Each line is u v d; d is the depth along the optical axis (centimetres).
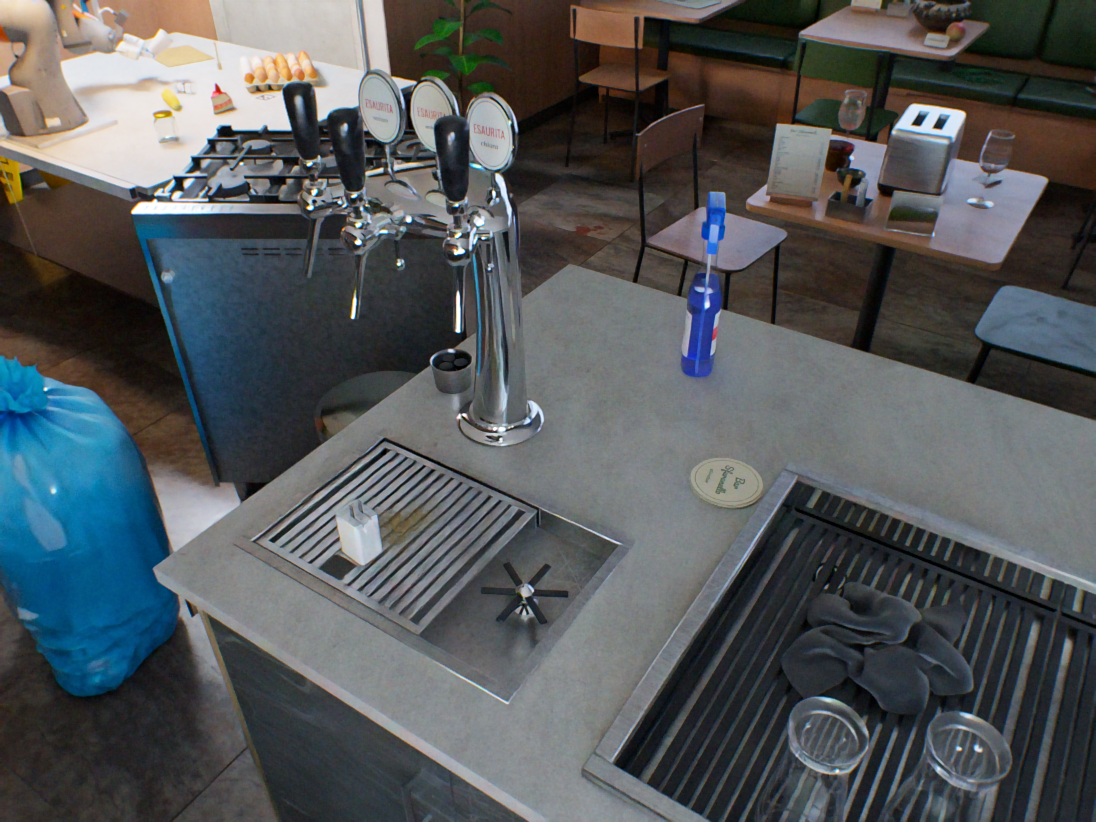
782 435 125.6
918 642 99.7
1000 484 117.1
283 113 324.2
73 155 290.3
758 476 117.3
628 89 439.6
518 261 112.0
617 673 93.0
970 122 448.0
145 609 206.6
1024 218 243.5
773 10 512.4
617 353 143.0
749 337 146.8
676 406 131.3
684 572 104.5
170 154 290.9
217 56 367.2
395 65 410.3
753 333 147.9
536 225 415.6
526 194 445.1
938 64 472.3
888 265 272.1
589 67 555.0
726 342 145.6
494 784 83.0
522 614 103.1
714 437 125.3
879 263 272.1
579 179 460.8
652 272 377.4
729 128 523.6
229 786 189.1
